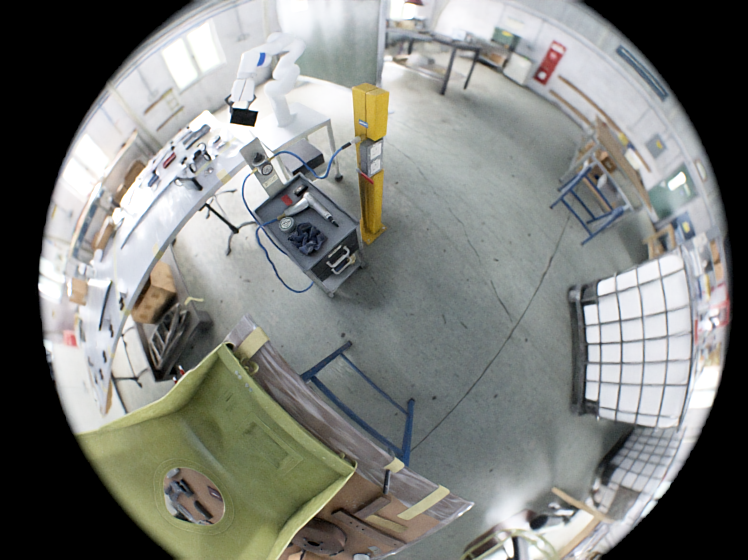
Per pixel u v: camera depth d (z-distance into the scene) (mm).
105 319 395
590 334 1154
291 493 344
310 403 451
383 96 488
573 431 1124
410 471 420
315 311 1291
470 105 2038
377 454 427
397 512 372
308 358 1217
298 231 807
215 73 1293
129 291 502
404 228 1466
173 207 618
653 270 569
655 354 487
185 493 252
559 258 1516
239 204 1456
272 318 1260
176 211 613
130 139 737
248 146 540
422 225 1482
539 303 1396
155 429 213
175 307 1004
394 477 409
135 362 998
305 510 295
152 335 952
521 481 1013
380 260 1397
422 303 1344
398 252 1419
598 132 1013
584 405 1102
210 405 387
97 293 448
